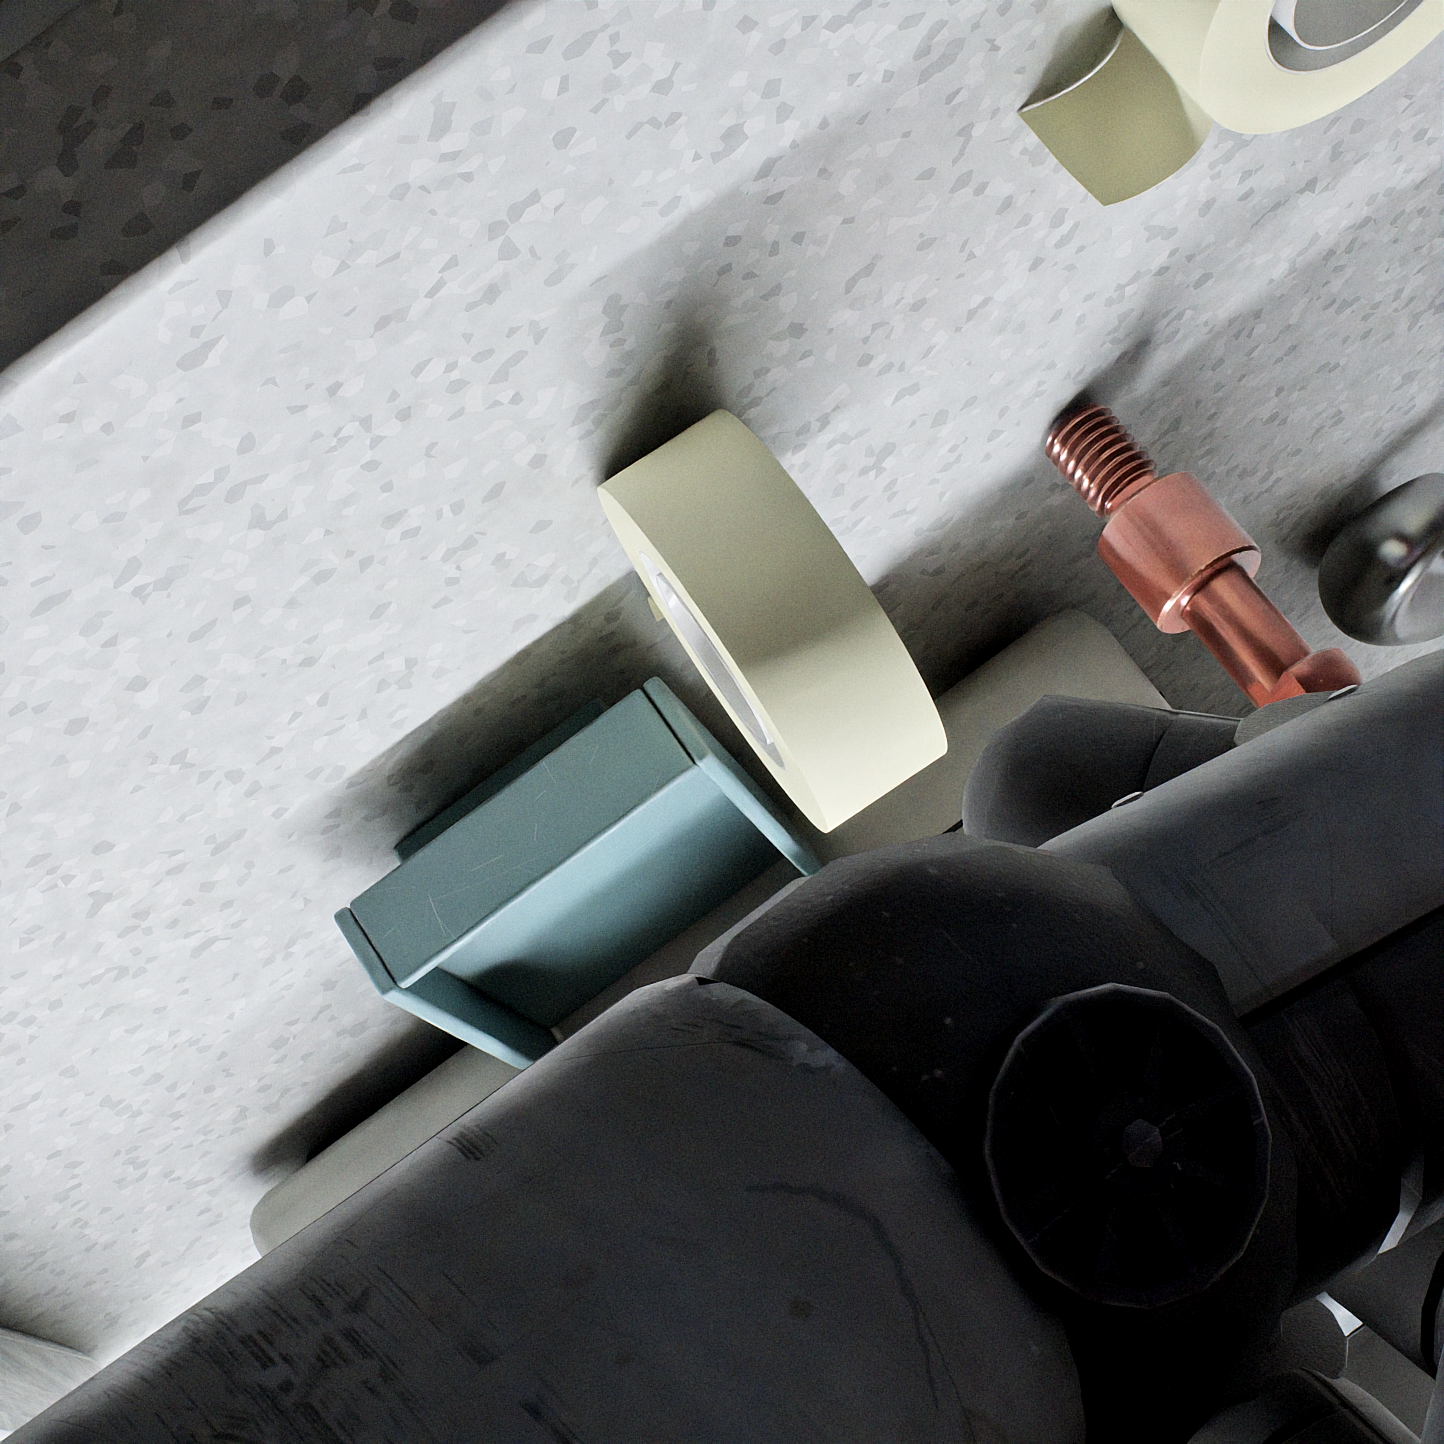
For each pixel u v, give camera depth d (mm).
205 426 292
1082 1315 132
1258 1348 143
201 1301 134
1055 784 250
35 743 323
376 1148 461
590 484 349
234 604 324
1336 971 145
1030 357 392
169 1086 423
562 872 408
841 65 306
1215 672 553
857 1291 125
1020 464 419
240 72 272
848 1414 121
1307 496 502
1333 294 436
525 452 334
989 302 372
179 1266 488
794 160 316
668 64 288
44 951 365
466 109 275
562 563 362
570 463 342
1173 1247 132
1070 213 364
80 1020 388
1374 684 167
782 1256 126
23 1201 426
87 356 272
